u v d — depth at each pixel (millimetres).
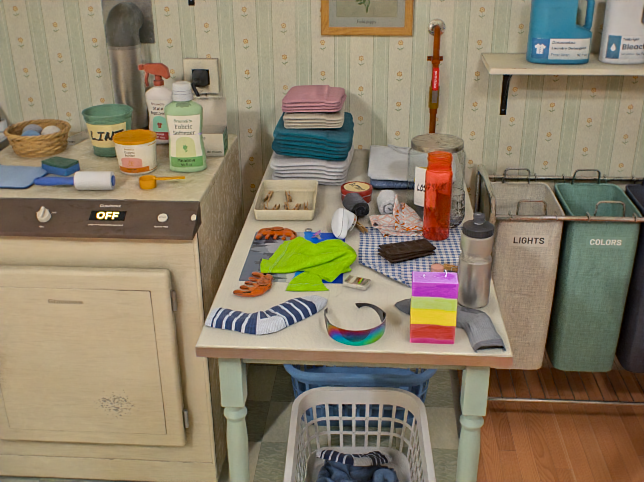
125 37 2508
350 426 2722
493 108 2647
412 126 2693
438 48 2521
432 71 2558
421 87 2633
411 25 2528
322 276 1833
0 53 2683
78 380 2232
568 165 2713
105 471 2430
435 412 2792
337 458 2356
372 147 2611
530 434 2677
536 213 2719
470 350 1558
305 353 1572
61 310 2136
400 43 2576
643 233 2447
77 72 2693
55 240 2099
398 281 1817
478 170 2677
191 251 2085
